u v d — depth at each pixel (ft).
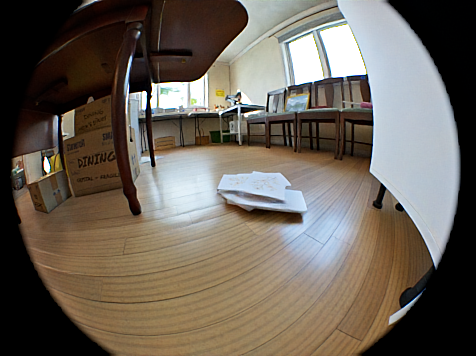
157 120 8.348
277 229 0.847
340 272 0.381
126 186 0.890
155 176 2.188
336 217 0.840
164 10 0.567
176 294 0.370
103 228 0.674
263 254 0.642
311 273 0.447
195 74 2.781
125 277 0.361
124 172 0.862
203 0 0.569
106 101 1.172
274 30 4.867
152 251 0.614
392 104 0.385
